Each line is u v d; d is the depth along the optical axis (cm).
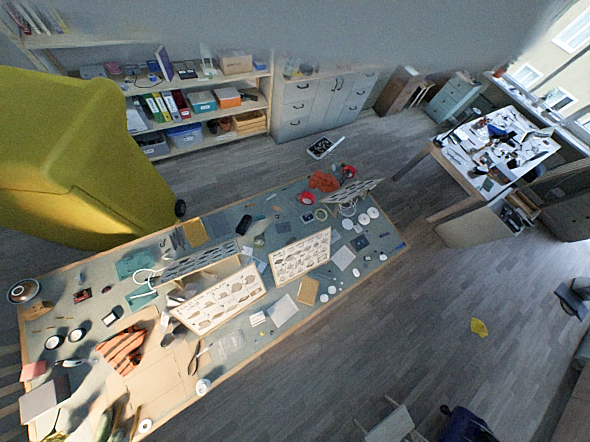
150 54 166.7
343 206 161.3
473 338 210.9
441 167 320.9
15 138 76.5
